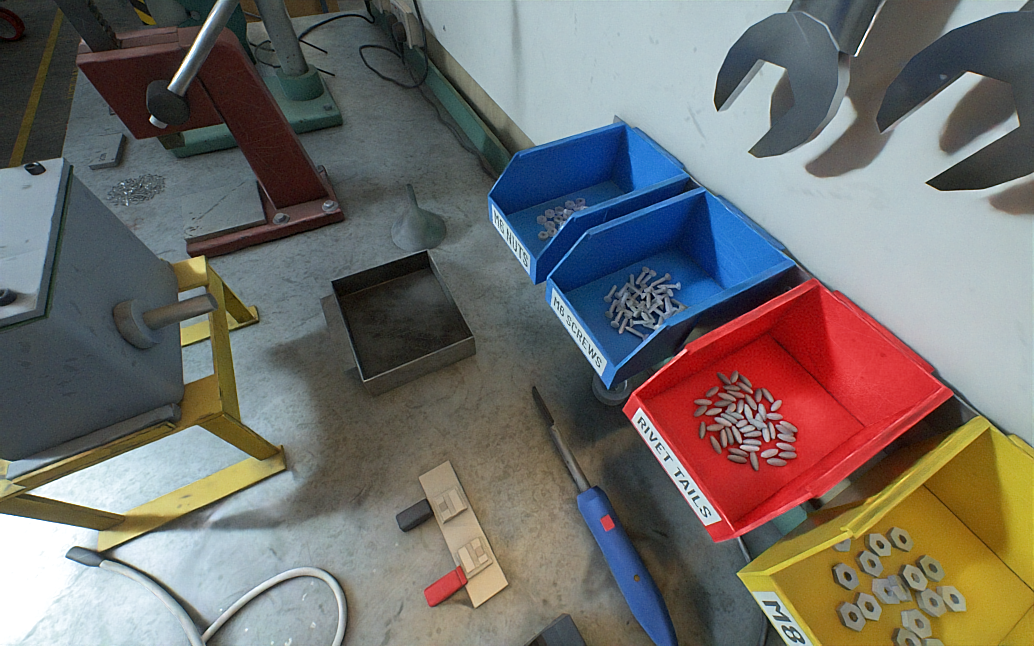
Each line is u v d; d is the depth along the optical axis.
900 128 0.232
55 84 2.571
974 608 0.243
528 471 0.454
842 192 0.271
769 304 0.284
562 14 0.459
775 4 0.266
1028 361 0.220
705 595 0.394
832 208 0.280
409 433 0.473
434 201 0.720
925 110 0.220
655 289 0.380
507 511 0.429
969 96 0.204
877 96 0.236
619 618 0.380
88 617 0.362
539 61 0.534
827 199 0.281
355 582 0.386
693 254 0.399
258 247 0.634
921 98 0.186
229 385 0.394
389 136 0.834
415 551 0.404
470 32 0.687
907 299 0.260
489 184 0.756
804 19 0.215
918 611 0.238
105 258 0.323
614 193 0.461
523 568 0.400
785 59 0.230
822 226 0.291
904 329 0.268
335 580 0.382
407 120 0.873
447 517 0.404
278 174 0.611
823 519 0.244
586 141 0.411
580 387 0.519
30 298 0.243
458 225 0.686
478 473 0.451
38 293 0.246
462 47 0.739
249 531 0.407
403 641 0.362
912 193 0.238
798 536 0.243
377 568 0.394
